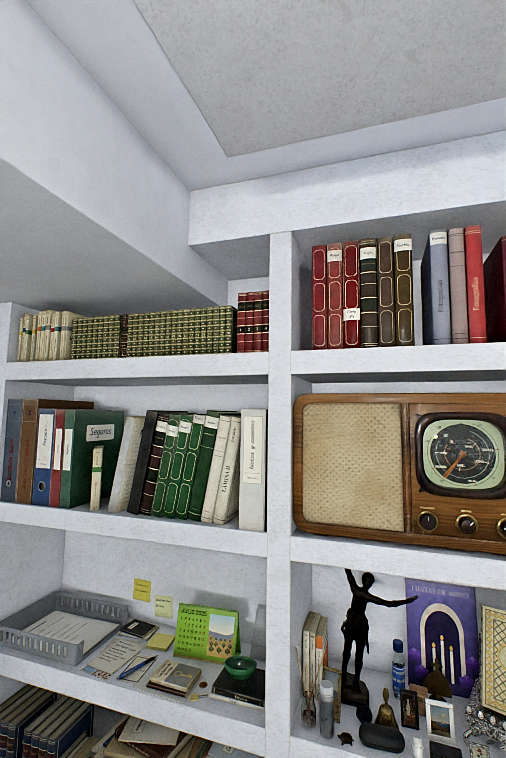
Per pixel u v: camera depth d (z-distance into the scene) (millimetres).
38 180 646
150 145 971
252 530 1007
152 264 995
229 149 853
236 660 1117
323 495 973
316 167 1044
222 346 1115
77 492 1241
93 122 775
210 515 1065
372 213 982
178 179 1102
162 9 559
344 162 1020
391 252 985
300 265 1156
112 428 1413
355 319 993
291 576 964
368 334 978
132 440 1183
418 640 1109
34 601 1423
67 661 1162
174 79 778
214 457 1078
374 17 566
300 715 978
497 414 861
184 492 1100
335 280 1021
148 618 1412
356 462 956
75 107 729
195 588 1366
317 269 1041
